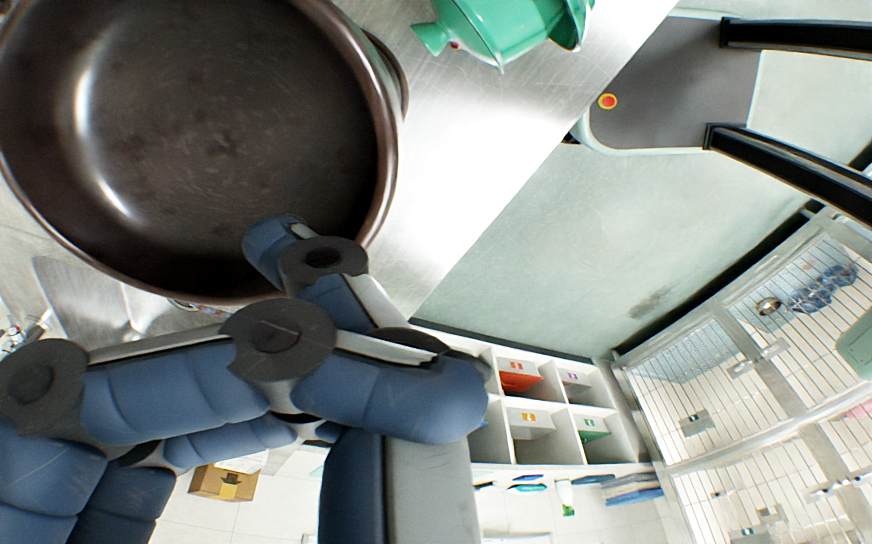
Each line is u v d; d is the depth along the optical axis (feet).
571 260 4.945
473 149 0.854
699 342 5.503
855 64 2.447
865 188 1.360
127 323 2.144
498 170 0.901
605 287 5.404
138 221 0.442
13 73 0.199
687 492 4.238
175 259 0.463
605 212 4.322
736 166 3.739
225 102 0.369
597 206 4.252
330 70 0.330
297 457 3.316
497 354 6.082
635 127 2.674
